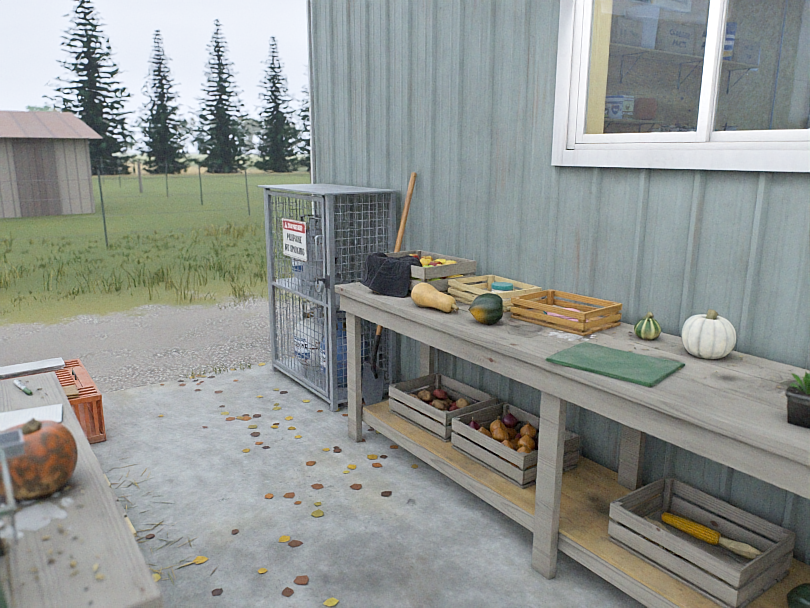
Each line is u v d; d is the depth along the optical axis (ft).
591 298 8.711
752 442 5.258
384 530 8.740
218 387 14.001
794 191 6.743
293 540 8.489
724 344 6.906
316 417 12.444
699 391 6.115
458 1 10.520
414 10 11.596
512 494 8.414
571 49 8.762
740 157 7.028
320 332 14.187
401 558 8.140
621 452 8.586
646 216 8.229
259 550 8.290
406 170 12.325
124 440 11.421
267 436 11.606
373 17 12.675
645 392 6.084
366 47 12.960
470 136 10.792
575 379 6.742
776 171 6.864
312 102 15.117
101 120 129.905
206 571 7.872
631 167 8.171
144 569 3.581
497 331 8.133
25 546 3.784
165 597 7.410
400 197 12.697
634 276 8.419
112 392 13.685
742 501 7.647
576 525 7.720
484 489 8.738
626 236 8.515
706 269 7.654
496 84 10.135
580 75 8.741
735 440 5.434
